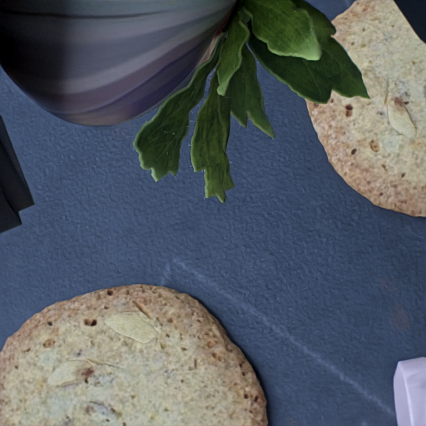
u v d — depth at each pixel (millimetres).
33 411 201
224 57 84
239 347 207
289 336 206
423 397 163
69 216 224
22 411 201
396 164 209
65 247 222
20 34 79
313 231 214
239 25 84
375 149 212
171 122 87
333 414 198
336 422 197
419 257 208
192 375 199
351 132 214
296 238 214
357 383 200
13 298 219
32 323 212
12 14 78
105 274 218
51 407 200
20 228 225
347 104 217
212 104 91
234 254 215
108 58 78
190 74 89
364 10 226
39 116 236
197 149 92
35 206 227
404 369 169
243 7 86
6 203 83
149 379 199
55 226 224
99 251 220
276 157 222
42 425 199
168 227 219
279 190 219
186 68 85
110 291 212
